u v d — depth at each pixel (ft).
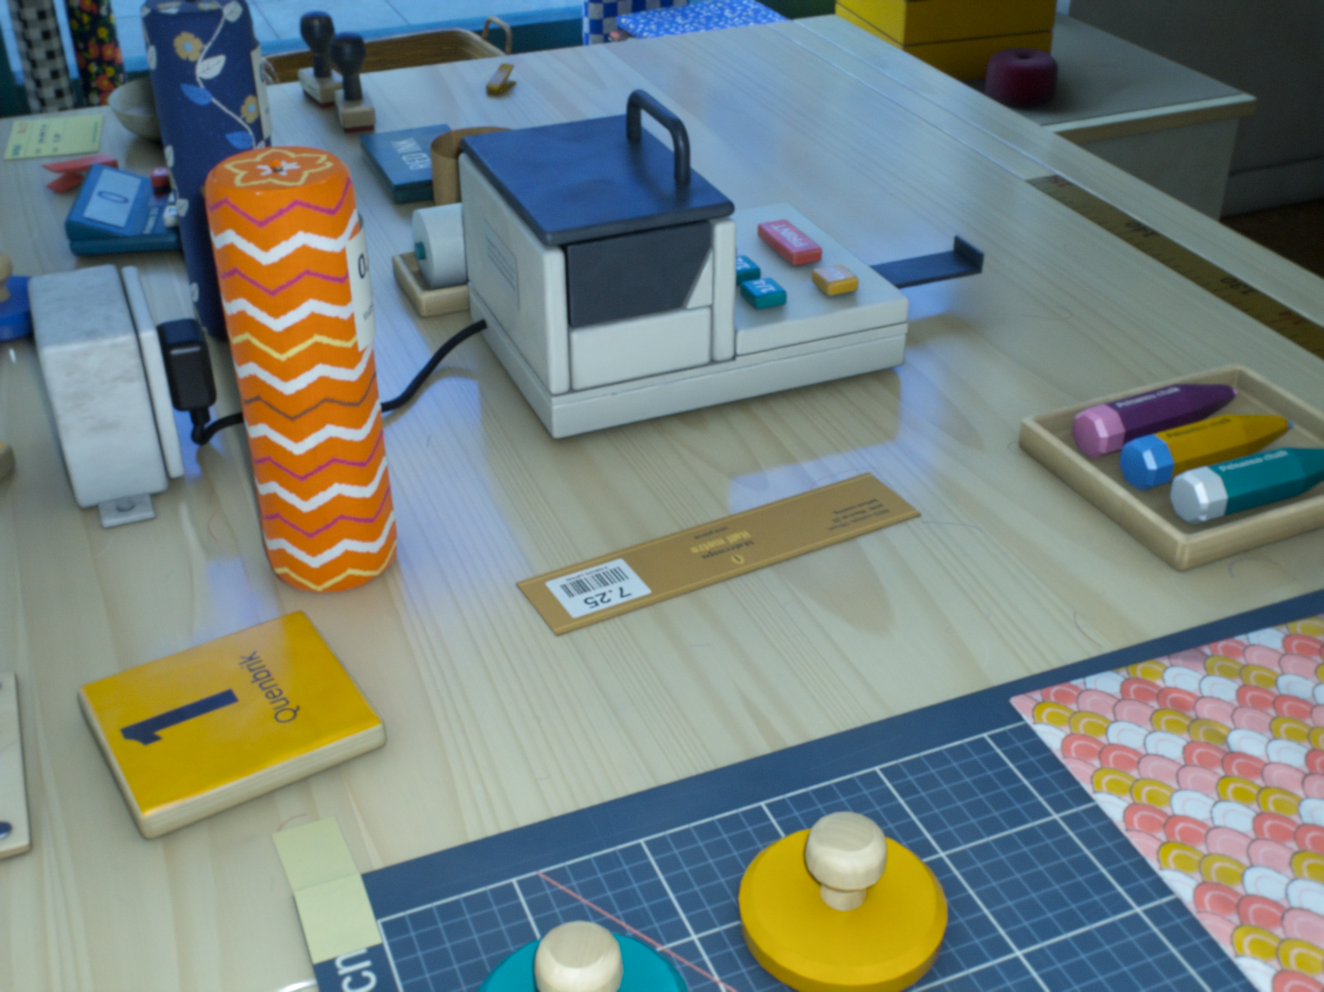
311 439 2.173
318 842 1.888
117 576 2.364
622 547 2.425
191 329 2.581
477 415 2.780
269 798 1.956
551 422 2.664
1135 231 3.476
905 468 2.621
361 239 2.096
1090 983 1.694
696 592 2.324
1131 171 8.425
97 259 3.365
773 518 2.486
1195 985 1.691
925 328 3.067
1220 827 1.885
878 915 1.709
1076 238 3.441
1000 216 3.550
